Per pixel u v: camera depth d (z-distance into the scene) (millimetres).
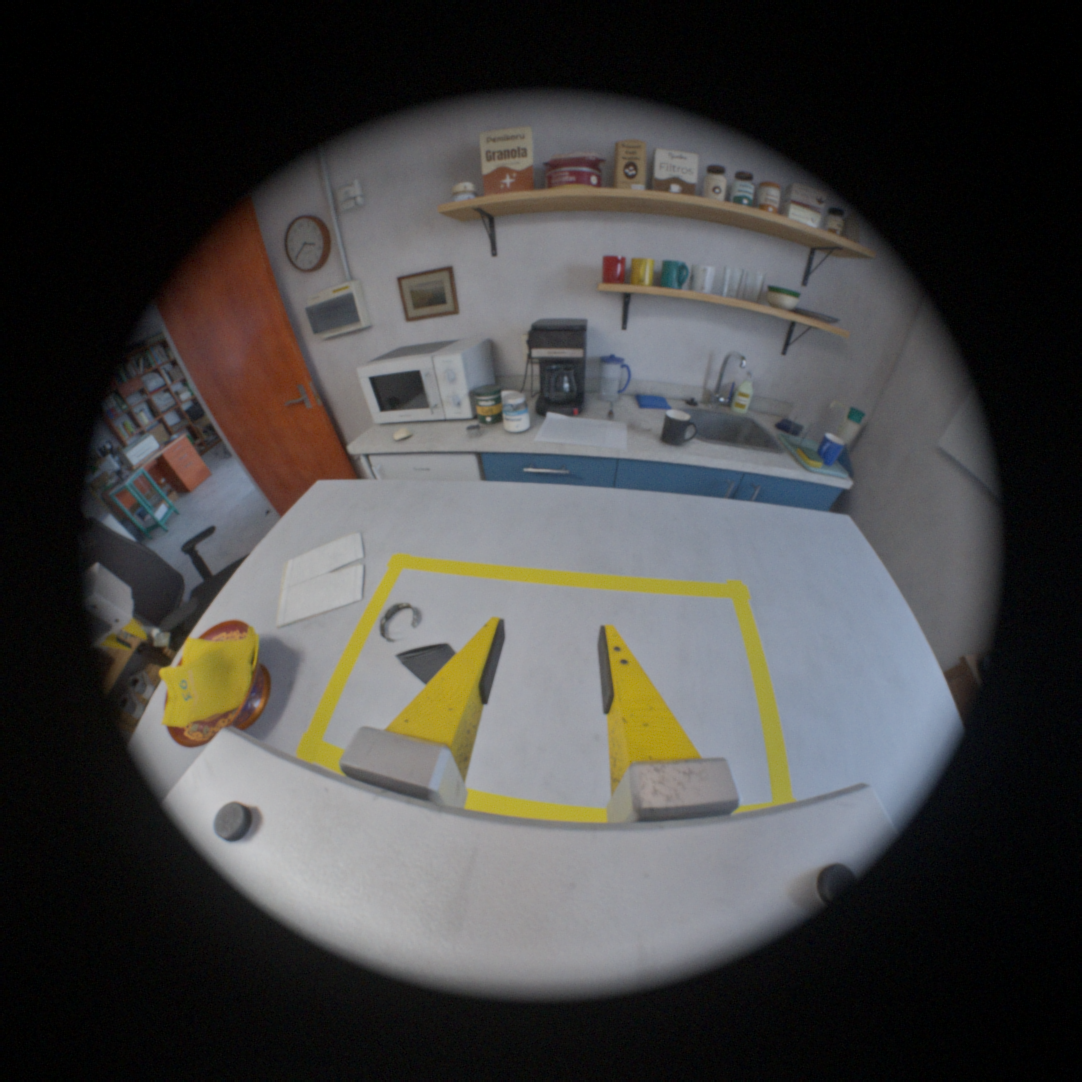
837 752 320
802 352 907
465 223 778
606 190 549
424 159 585
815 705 382
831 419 1071
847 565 585
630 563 628
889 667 394
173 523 2290
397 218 753
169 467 2426
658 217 692
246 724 370
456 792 57
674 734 61
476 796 342
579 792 344
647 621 530
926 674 360
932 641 639
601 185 584
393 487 867
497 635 101
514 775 363
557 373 955
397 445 964
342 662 481
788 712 384
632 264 754
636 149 472
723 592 562
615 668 84
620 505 763
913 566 775
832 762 311
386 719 415
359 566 636
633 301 939
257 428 1401
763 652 464
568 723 414
